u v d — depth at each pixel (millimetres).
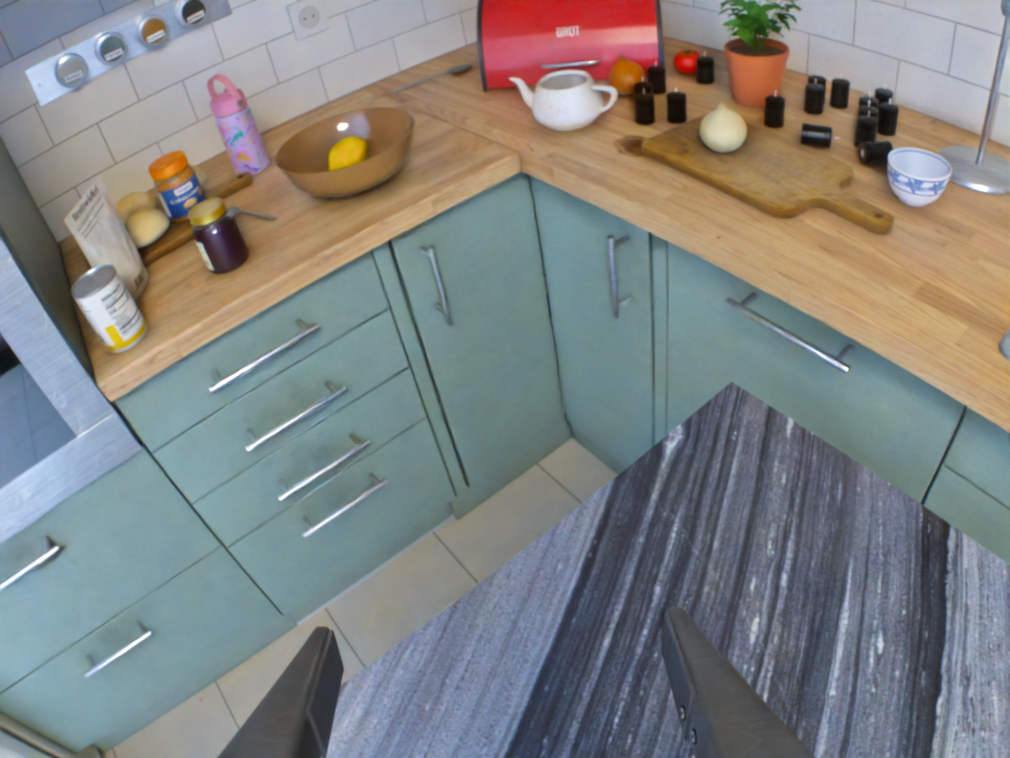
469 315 1338
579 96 1139
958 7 923
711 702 138
